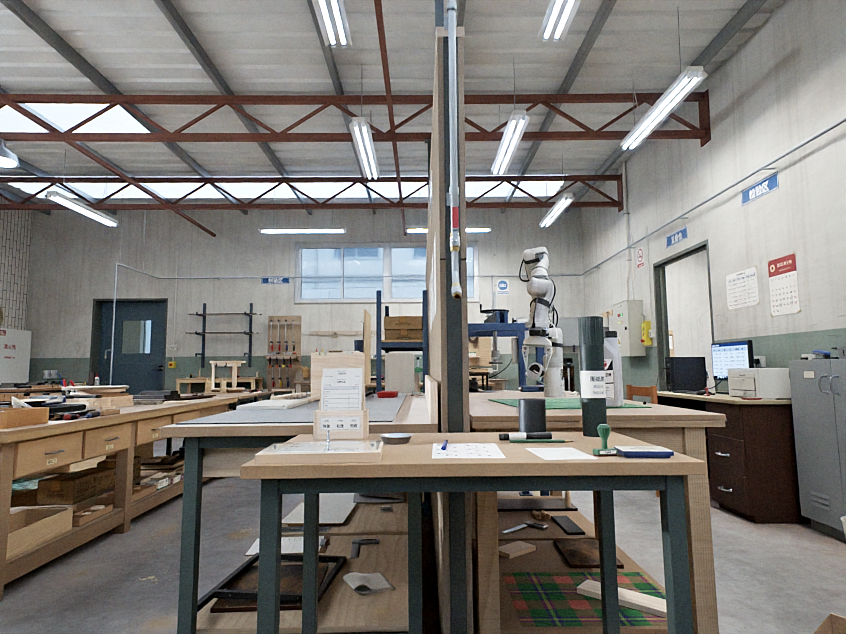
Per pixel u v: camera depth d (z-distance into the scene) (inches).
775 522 131.52
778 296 157.95
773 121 160.26
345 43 130.59
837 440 117.23
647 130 179.52
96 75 186.96
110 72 188.85
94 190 310.32
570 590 72.83
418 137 195.28
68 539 108.03
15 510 122.46
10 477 92.89
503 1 153.59
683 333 340.39
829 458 119.53
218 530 128.69
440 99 64.15
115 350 344.76
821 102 141.61
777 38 158.74
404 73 189.80
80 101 196.27
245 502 155.56
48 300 339.82
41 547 100.56
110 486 149.83
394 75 191.03
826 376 119.85
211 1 152.98
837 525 117.67
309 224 345.76
